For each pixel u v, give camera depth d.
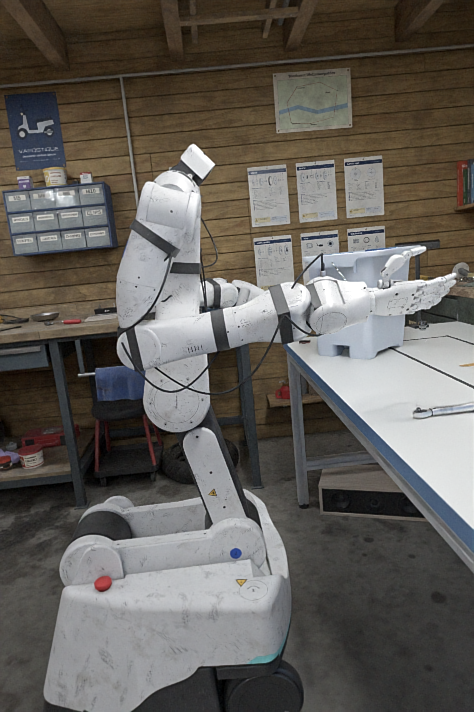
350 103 2.604
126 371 2.143
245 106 2.584
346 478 2.057
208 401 1.119
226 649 1.049
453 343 1.630
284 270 2.753
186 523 1.352
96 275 2.716
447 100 2.628
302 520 2.019
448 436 0.879
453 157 2.687
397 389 1.186
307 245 2.733
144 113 2.565
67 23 2.362
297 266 2.761
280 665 1.109
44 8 2.154
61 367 2.180
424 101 2.623
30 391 2.825
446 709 1.152
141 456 2.660
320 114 2.607
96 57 2.502
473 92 2.627
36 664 1.406
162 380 1.099
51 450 2.557
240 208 2.683
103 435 2.790
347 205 2.701
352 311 0.899
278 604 1.085
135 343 0.907
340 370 1.422
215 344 0.922
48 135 2.560
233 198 2.672
